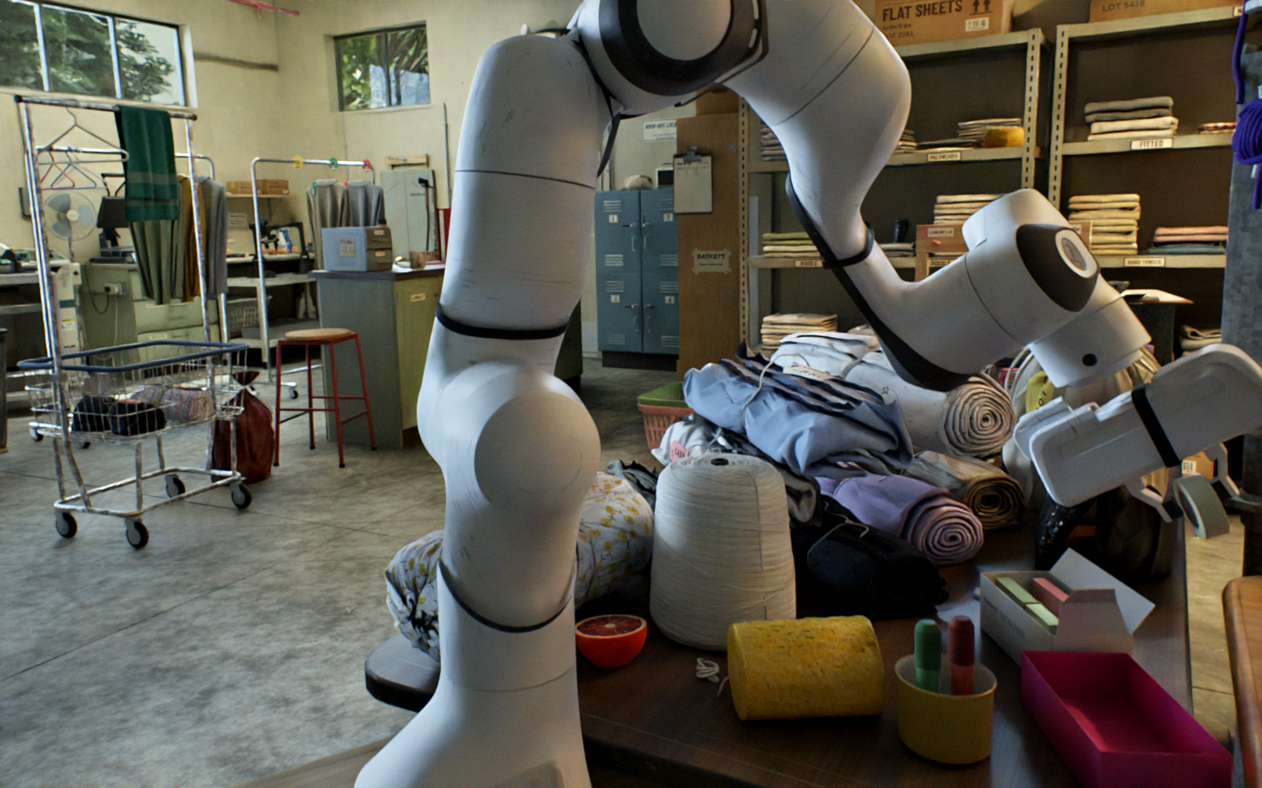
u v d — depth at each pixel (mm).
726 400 1323
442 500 4196
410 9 8589
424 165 8721
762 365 1392
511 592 741
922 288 896
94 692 2606
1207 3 3607
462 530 723
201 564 3523
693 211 5203
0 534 3957
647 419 4893
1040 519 1292
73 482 4702
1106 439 919
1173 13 3640
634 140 7700
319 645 2824
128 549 3715
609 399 6331
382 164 8979
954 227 2929
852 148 787
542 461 663
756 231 4999
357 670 2661
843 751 846
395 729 2354
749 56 724
